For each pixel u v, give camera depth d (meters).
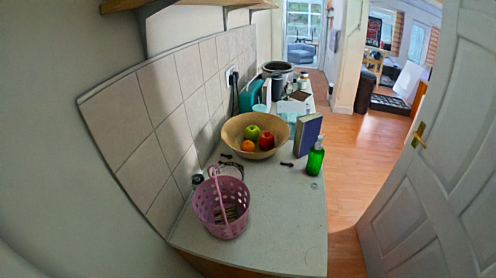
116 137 0.300
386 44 3.728
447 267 0.305
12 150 0.094
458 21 0.282
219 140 0.871
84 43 0.198
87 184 0.237
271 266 0.417
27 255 0.083
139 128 0.364
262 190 0.633
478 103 0.278
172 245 0.488
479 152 0.278
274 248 0.459
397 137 2.216
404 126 2.437
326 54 4.331
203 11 0.567
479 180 0.263
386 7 3.179
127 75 0.308
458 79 0.373
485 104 0.241
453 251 0.305
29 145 0.125
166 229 0.478
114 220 0.296
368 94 2.532
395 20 3.208
